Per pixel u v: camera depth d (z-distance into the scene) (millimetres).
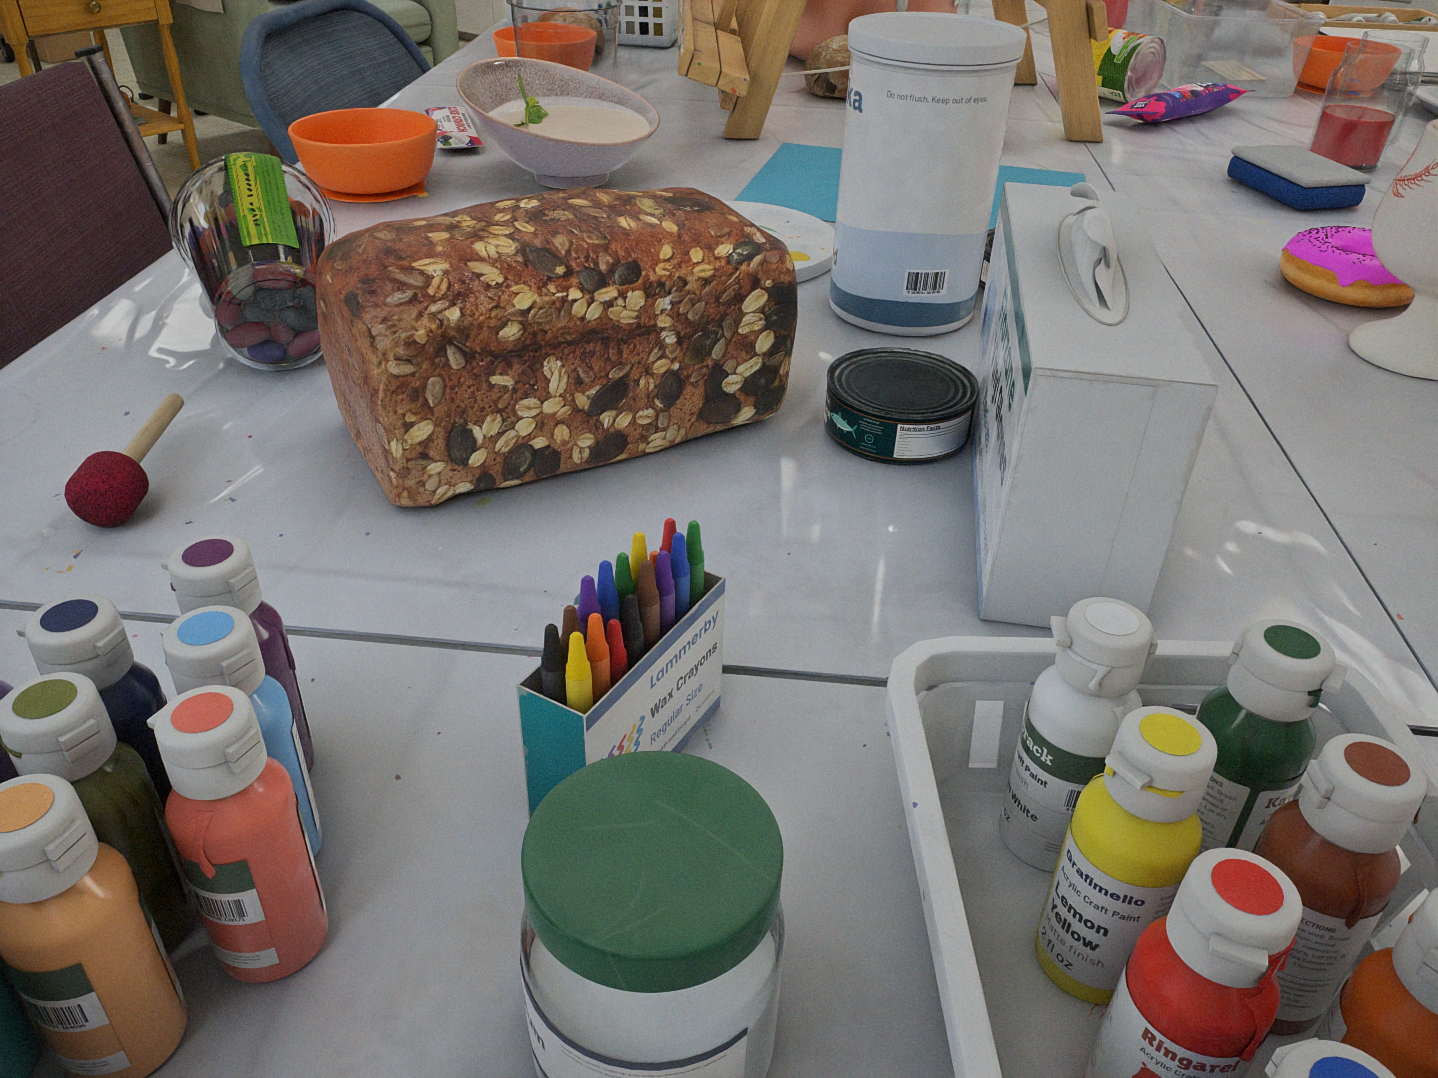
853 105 699
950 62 648
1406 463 629
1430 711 459
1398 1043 259
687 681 412
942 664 390
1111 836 306
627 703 373
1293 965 314
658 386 586
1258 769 338
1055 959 339
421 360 510
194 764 293
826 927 365
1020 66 1379
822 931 363
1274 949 250
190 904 356
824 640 486
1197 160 1133
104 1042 301
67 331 726
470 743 429
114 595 499
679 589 396
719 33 1195
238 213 678
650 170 1054
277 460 599
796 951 357
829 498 582
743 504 575
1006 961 351
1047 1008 338
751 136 1146
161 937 345
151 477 581
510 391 541
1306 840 301
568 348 545
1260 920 249
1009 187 619
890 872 384
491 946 356
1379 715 367
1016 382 468
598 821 288
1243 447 639
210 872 309
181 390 662
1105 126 1234
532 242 540
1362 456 634
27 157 857
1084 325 464
